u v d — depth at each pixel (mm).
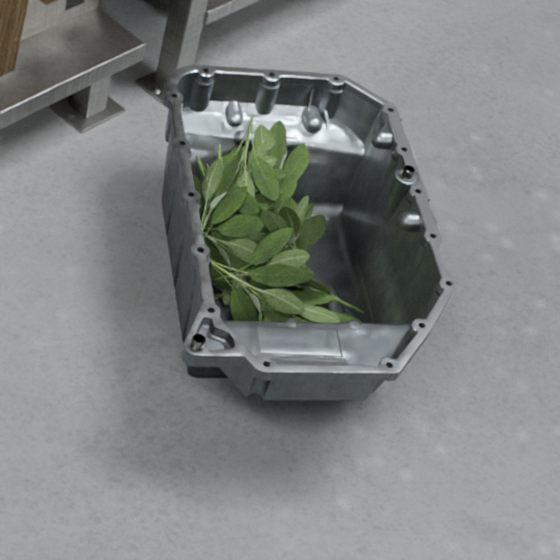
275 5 1891
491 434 1433
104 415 1346
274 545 1282
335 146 1570
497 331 1541
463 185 1706
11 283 1438
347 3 1933
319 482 1344
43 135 1608
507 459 1414
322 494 1335
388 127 1524
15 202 1522
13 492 1261
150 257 1507
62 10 1569
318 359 1322
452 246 1623
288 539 1290
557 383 1505
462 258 1612
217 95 1542
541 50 1958
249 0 1695
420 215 1424
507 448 1425
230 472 1330
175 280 1467
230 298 1384
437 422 1430
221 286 1489
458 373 1484
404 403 1438
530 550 1338
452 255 1612
